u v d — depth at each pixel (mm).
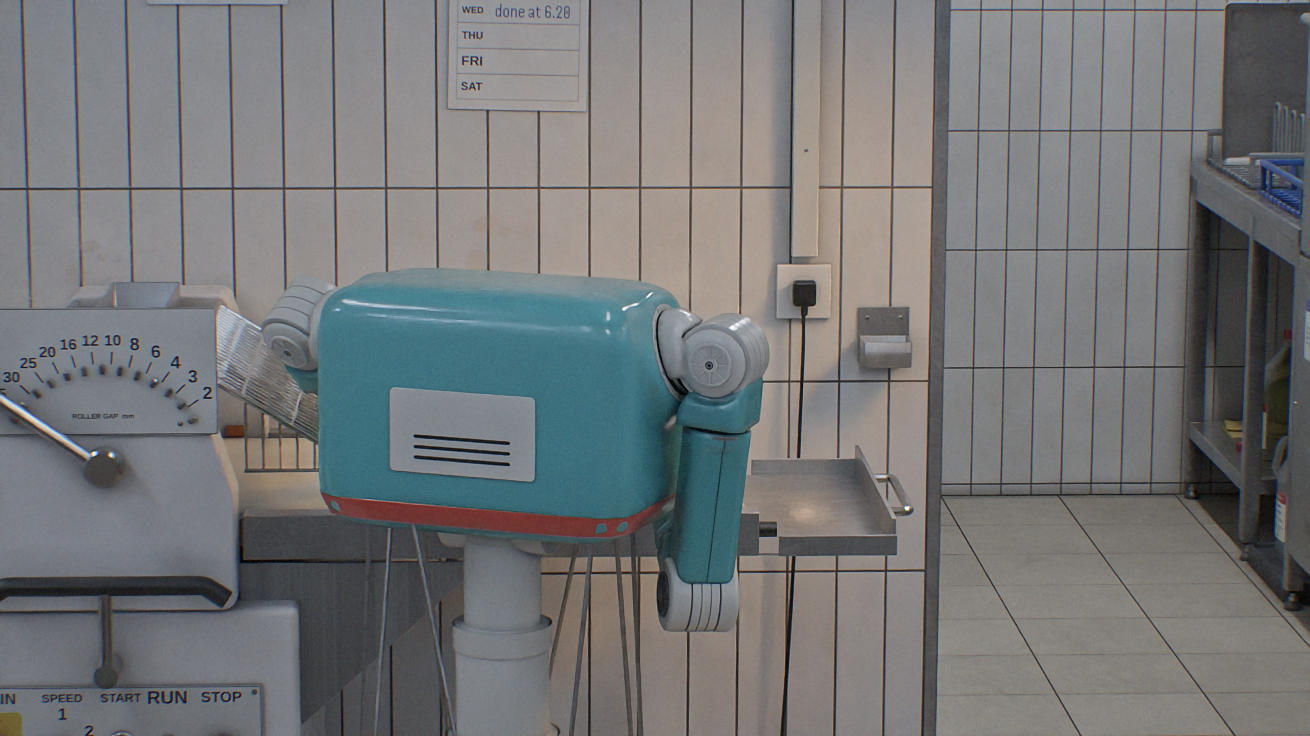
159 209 5258
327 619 4670
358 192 5269
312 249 5281
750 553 4678
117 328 4523
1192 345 8753
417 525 4252
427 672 5412
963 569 8084
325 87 5237
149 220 5260
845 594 5425
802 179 5281
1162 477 8876
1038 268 8759
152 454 4560
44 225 5253
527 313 4156
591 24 5241
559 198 5287
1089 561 8167
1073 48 8662
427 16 5226
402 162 5264
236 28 5214
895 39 5271
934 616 5437
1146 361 8818
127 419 4545
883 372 5363
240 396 4644
